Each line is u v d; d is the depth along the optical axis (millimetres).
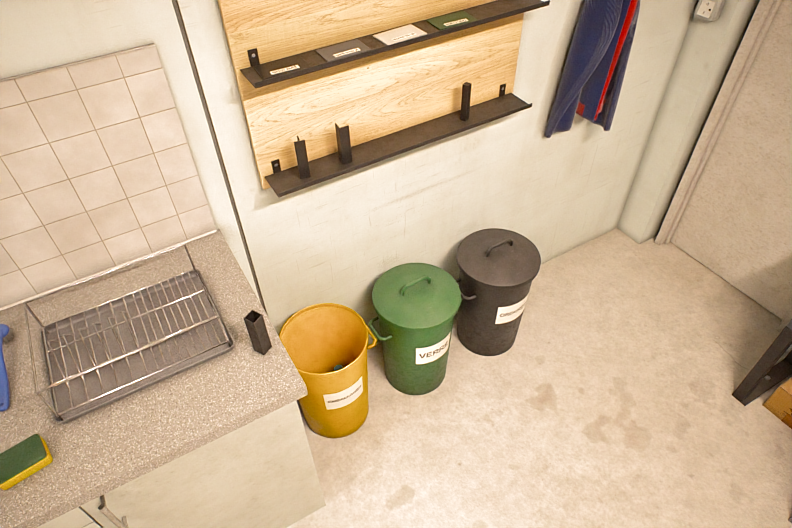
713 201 2496
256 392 1222
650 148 2520
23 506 1062
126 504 1239
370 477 2002
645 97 2297
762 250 2379
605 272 2674
